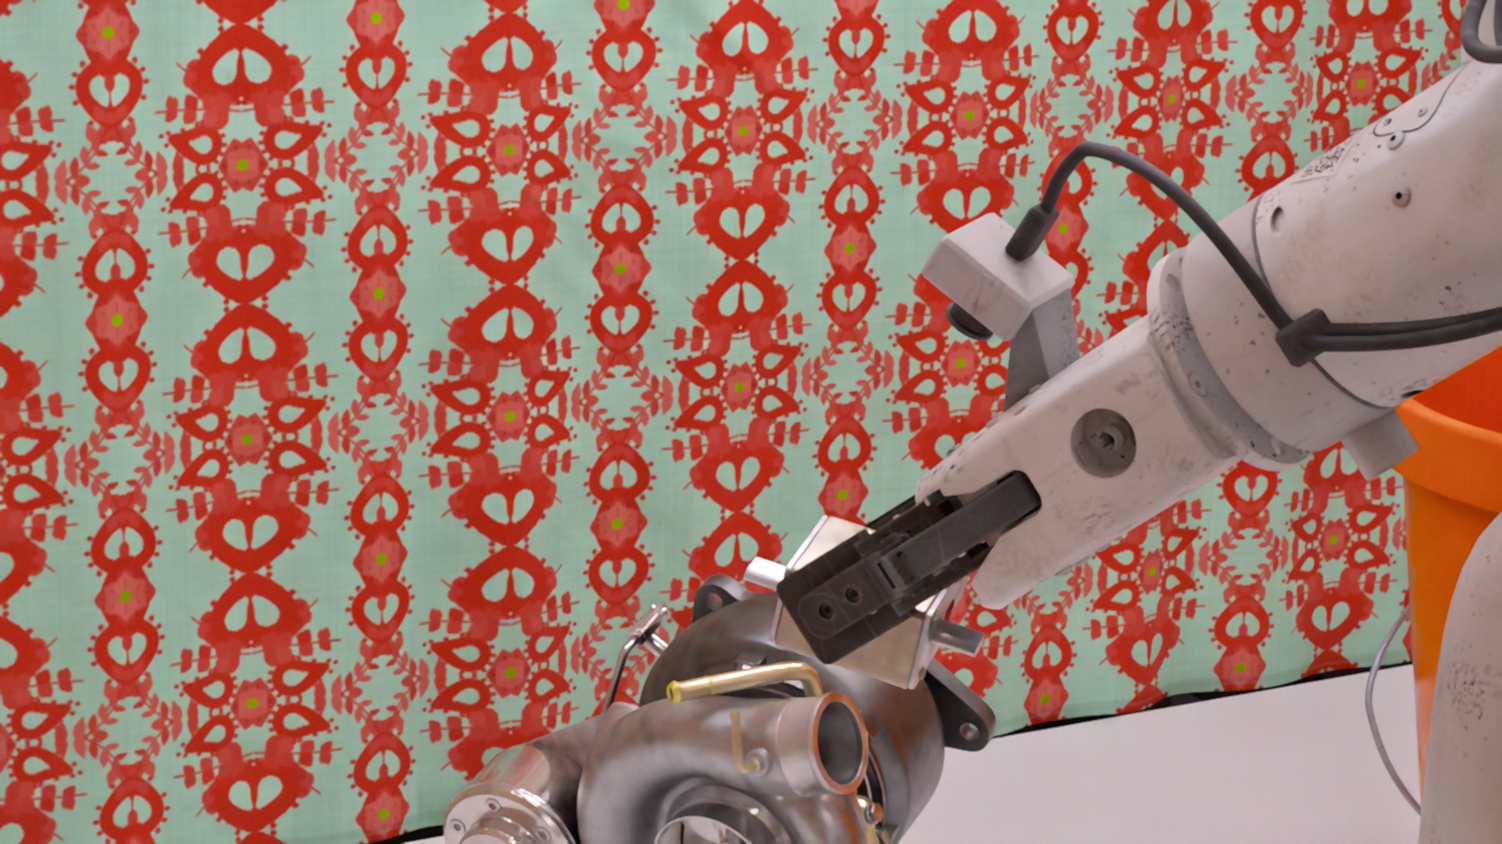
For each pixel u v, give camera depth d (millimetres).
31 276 1631
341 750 1770
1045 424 1047
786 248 1837
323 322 1712
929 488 1072
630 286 1798
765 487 1864
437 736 1803
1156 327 1038
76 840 1703
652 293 1802
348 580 1750
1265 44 1957
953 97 1860
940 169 1867
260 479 1721
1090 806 1860
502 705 1803
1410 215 982
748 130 1807
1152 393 1030
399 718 1786
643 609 1845
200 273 1678
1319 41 1977
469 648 1793
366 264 1716
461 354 1753
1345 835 1824
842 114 1836
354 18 1684
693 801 1570
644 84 1773
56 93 1616
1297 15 1962
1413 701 2040
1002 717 1968
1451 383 1697
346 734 1769
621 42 1764
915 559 1056
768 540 1873
